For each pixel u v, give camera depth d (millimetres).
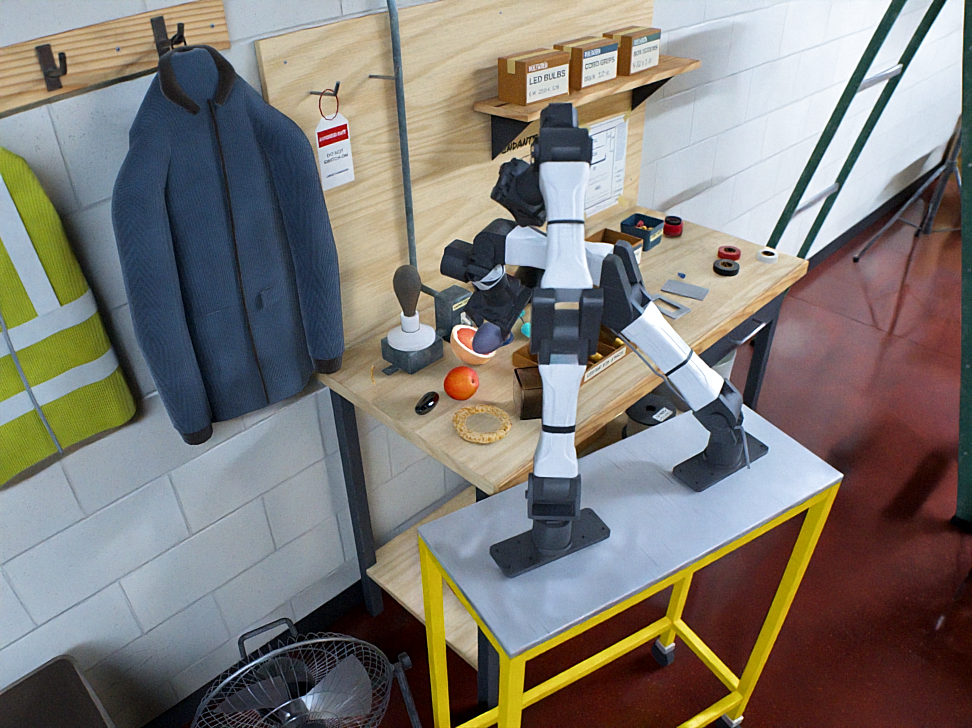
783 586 1469
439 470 2286
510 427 1484
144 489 1594
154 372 1307
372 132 1539
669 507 1252
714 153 2548
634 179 2250
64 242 1161
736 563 2289
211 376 1431
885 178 3982
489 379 1627
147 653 1816
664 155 2339
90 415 1336
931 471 2510
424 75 1555
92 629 1665
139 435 1525
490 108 1649
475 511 1290
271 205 1329
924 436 2658
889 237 3998
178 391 1336
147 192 1135
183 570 1775
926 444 2623
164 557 1717
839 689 1904
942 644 1968
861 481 2508
